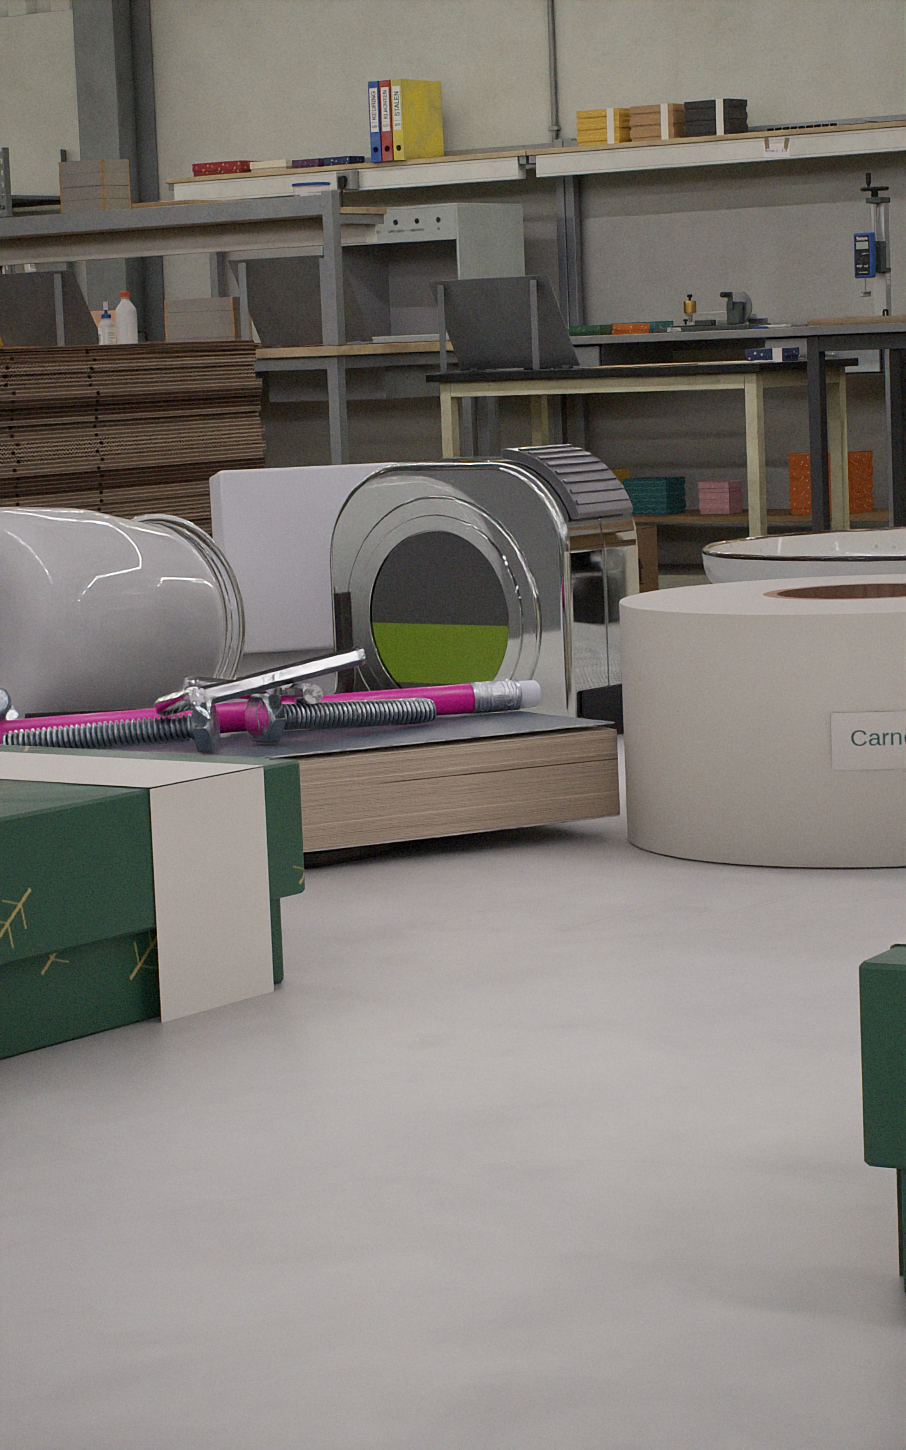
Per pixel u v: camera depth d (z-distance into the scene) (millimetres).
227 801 588
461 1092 513
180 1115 505
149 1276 417
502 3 13437
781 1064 523
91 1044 560
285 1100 512
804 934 635
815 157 12399
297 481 1039
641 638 739
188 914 581
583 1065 528
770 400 12941
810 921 649
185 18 14359
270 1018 576
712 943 629
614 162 12840
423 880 717
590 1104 501
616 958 618
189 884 581
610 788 768
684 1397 361
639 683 741
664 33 13028
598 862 732
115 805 565
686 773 727
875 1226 427
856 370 11906
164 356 5382
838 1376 366
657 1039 546
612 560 961
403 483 977
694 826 727
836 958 609
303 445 14251
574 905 678
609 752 767
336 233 10328
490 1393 365
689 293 13093
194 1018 578
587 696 952
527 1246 424
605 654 960
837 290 12723
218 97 14304
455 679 971
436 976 608
